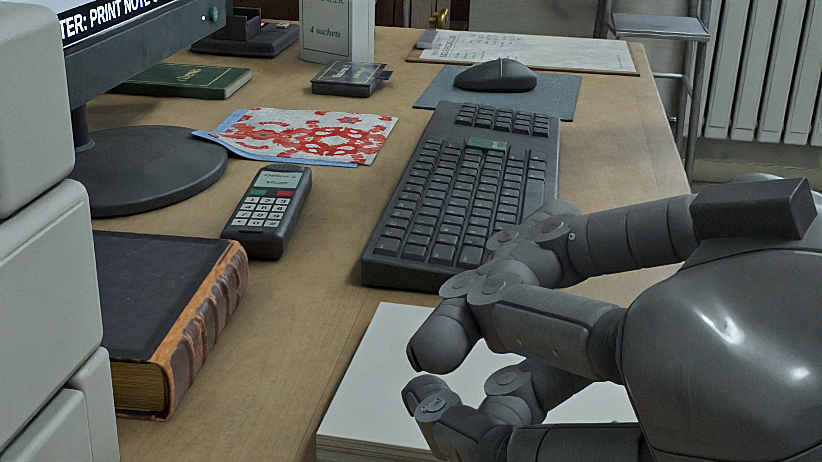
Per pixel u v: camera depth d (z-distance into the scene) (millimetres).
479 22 3054
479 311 327
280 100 1115
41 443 372
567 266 351
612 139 1015
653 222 330
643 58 1389
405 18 1601
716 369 253
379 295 660
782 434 246
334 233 757
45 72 364
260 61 1294
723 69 2882
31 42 352
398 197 770
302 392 544
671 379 257
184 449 491
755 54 2851
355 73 1177
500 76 1158
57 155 379
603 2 2457
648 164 941
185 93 1110
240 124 1011
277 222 717
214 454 488
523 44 1430
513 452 322
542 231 356
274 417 520
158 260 611
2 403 345
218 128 998
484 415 348
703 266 273
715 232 278
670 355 258
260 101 1108
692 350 256
